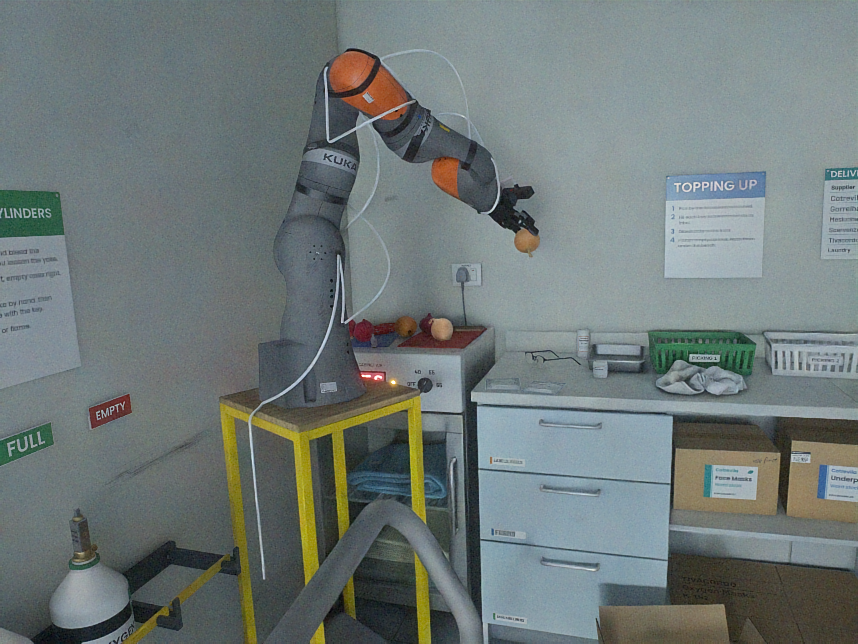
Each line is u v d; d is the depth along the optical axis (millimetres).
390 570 2151
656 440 1732
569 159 2223
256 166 1885
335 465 1835
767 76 1992
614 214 2208
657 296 2210
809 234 2031
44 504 1190
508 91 2248
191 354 1609
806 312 2072
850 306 2029
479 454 1900
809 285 2056
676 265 2167
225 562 1386
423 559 627
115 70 1347
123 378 1386
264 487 1948
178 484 1564
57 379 1218
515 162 2282
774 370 1883
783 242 2059
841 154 1965
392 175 2433
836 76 1933
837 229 1998
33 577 1165
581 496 1825
